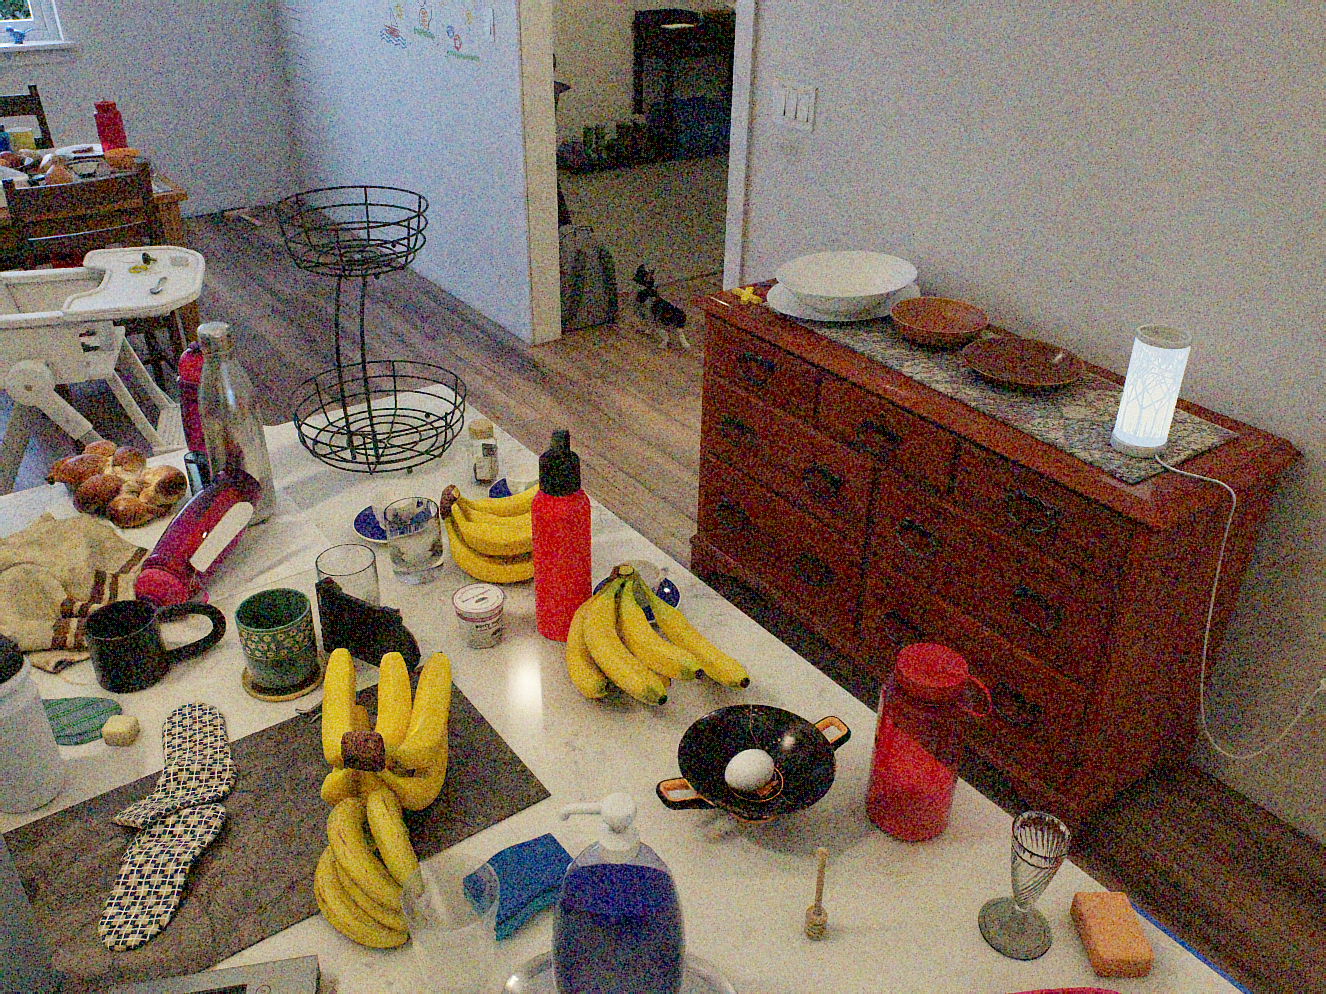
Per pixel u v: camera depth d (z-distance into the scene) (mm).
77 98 5506
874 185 2867
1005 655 2313
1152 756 2426
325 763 1234
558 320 4636
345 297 5045
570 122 7193
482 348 4577
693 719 1313
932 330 2588
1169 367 1988
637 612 1373
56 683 1346
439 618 1472
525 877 1075
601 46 7100
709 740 1211
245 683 1340
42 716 1151
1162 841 2375
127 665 1314
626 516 3465
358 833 1036
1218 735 2515
